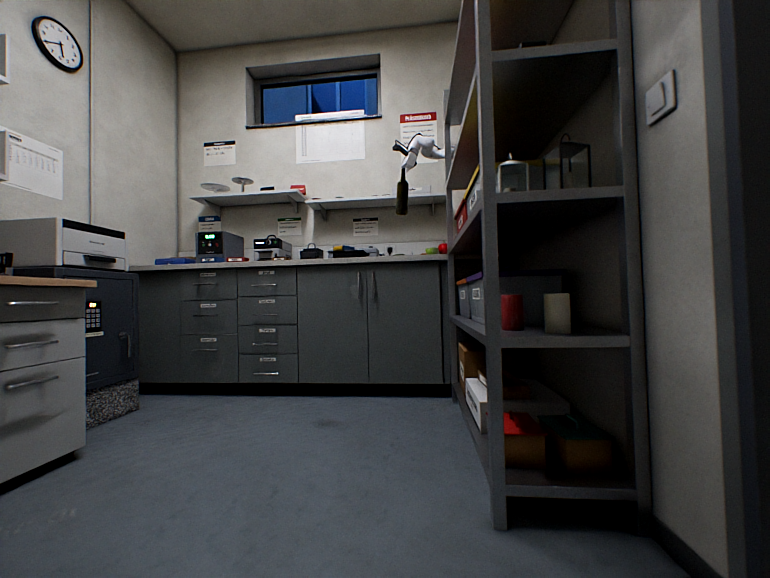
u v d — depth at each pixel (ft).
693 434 2.326
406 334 6.719
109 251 5.954
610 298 3.284
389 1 8.127
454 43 8.746
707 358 2.196
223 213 9.353
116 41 7.660
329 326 6.897
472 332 3.786
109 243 5.958
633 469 2.800
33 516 3.222
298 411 6.086
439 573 2.442
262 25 8.743
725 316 2.046
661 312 2.601
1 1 5.523
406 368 6.703
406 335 6.718
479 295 4.250
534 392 4.296
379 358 6.768
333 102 20.533
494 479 2.891
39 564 2.620
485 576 2.407
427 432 4.998
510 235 4.549
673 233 2.458
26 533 2.982
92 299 5.540
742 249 1.905
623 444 3.136
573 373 4.119
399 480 3.701
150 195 8.524
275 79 9.834
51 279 3.992
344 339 6.856
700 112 2.199
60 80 6.417
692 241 2.291
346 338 6.852
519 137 4.429
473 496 3.372
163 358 7.354
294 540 2.814
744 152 1.898
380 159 8.894
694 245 2.275
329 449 4.510
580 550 2.629
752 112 1.899
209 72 9.496
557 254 4.494
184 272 7.281
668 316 2.529
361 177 8.940
